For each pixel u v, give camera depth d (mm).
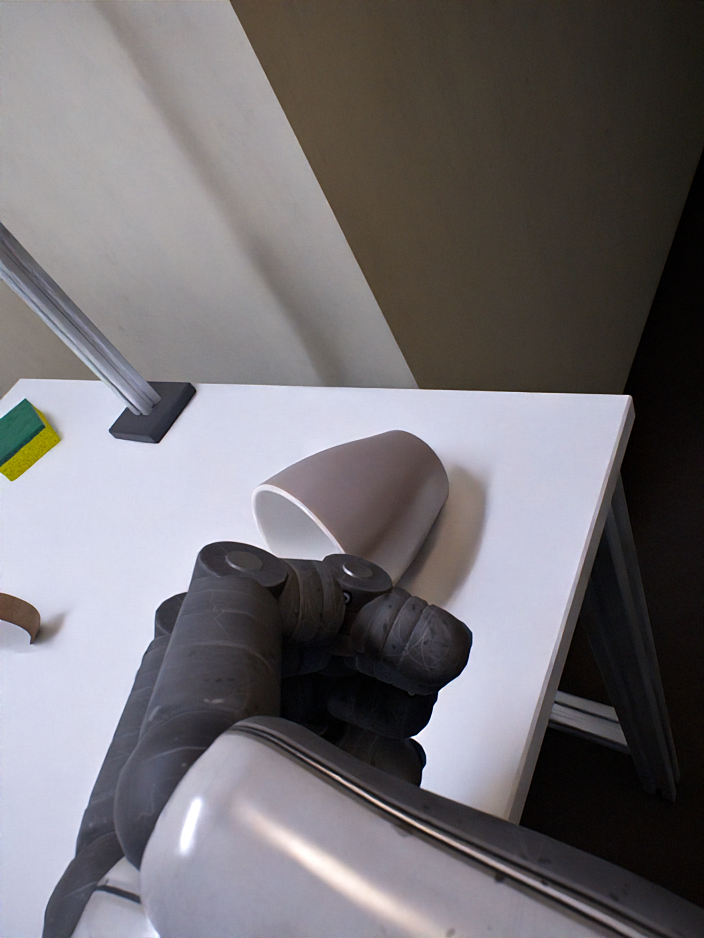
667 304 1383
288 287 586
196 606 111
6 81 532
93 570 431
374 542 266
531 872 66
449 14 589
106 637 384
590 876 67
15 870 307
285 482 274
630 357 1295
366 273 530
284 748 76
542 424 340
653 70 1186
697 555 1011
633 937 61
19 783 341
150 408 511
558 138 842
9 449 556
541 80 775
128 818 75
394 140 541
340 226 496
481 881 65
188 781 73
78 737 343
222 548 133
